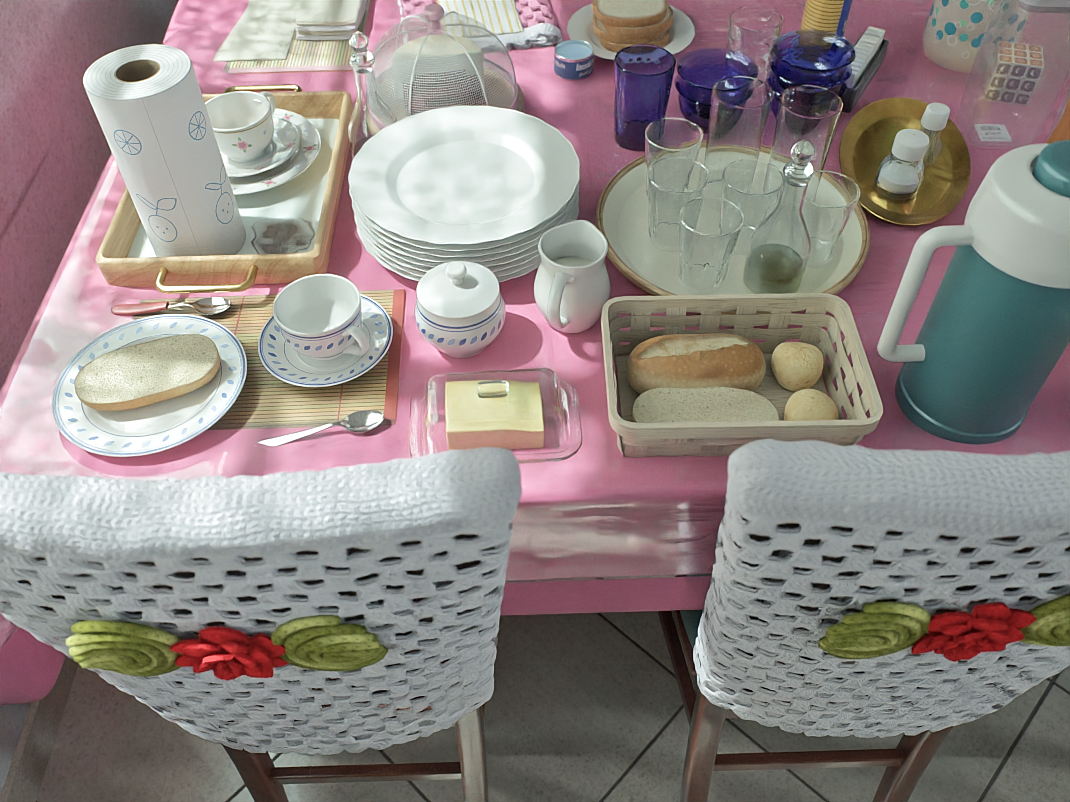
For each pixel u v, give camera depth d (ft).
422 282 3.041
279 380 3.077
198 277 3.357
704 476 2.741
